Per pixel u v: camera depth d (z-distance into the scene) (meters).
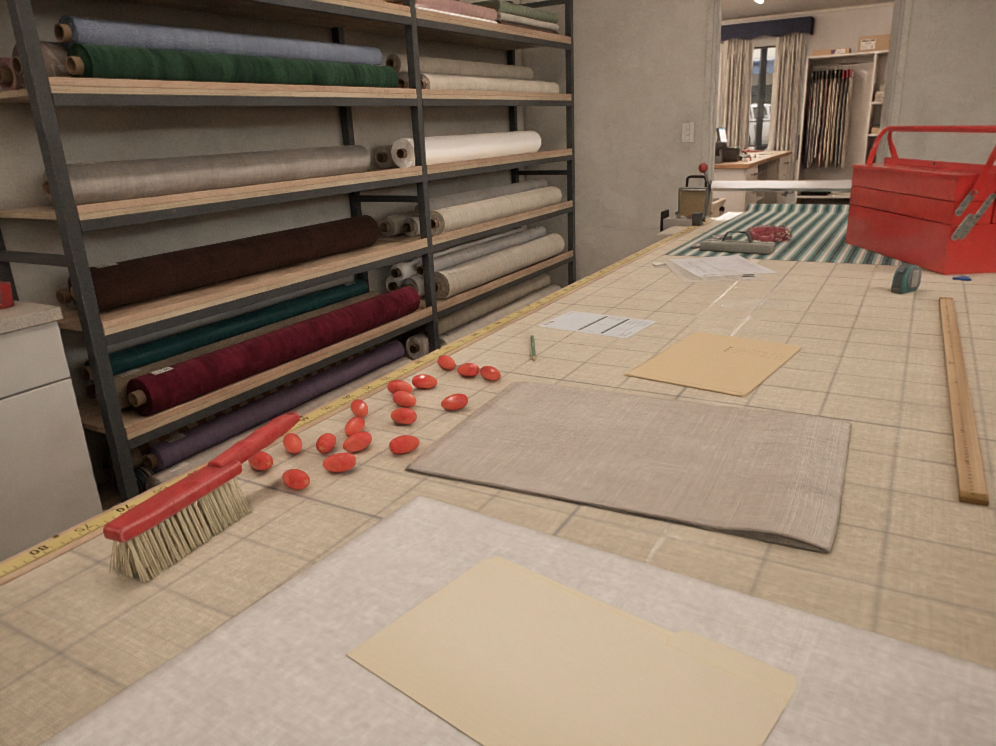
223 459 0.819
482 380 1.239
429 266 3.486
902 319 1.481
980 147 3.831
